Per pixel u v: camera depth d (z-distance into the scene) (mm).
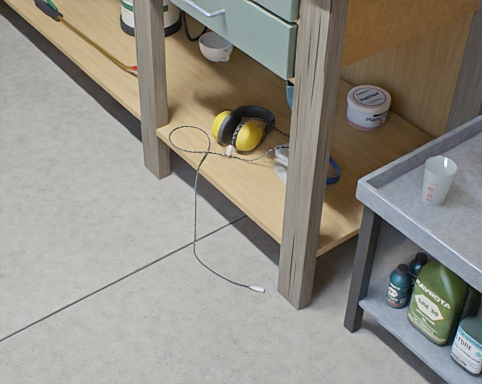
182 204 2122
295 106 1521
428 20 1641
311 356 1741
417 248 2008
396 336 1657
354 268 1676
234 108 2161
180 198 2140
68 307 1837
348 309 1760
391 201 1474
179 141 2041
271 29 1451
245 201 1865
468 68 1832
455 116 1925
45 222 2058
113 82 2250
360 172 1957
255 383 1684
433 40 1966
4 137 2338
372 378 1699
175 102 2178
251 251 1989
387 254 1989
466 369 1573
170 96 2201
